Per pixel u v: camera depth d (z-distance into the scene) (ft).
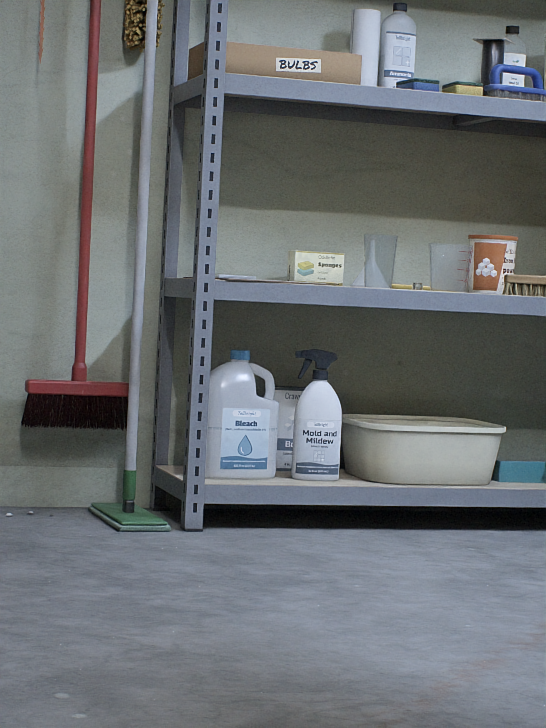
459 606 8.929
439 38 12.668
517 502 11.853
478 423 12.480
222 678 7.004
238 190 12.276
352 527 11.747
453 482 11.817
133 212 12.054
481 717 6.572
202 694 6.711
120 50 11.954
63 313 11.949
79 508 12.001
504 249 12.324
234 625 8.118
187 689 6.781
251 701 6.638
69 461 12.027
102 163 11.966
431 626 8.345
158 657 7.336
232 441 11.468
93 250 11.985
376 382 12.688
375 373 12.681
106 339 12.053
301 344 12.492
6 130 11.750
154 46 11.314
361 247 12.586
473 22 12.742
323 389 11.669
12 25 11.718
